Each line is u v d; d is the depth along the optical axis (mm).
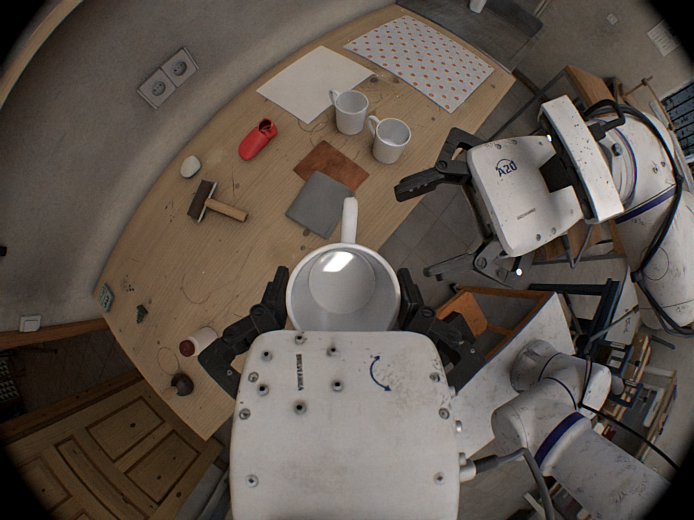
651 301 101
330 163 564
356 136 575
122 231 533
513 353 580
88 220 386
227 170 557
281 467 58
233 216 523
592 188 92
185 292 527
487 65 623
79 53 125
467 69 613
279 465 58
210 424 496
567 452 210
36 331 274
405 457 62
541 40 1105
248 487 50
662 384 809
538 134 1603
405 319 152
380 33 613
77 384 1236
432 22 641
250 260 540
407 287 154
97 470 398
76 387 1230
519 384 531
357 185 560
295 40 558
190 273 532
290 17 459
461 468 67
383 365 97
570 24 737
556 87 1396
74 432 441
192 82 421
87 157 293
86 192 340
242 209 550
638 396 434
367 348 106
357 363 98
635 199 111
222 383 98
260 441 66
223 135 566
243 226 546
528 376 508
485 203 164
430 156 577
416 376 93
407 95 593
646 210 101
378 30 615
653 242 97
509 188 153
